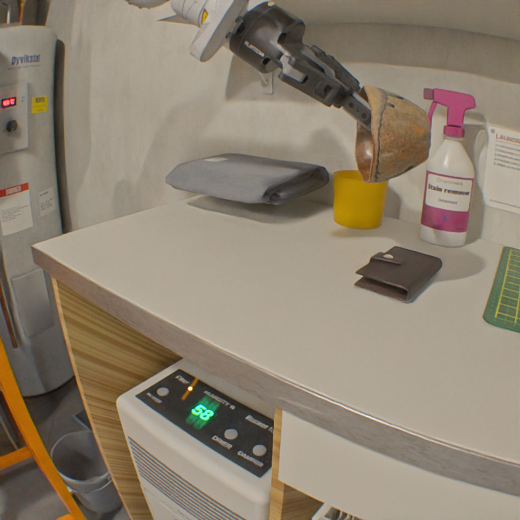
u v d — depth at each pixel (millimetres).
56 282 617
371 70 680
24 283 1270
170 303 423
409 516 283
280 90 810
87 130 1303
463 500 245
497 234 628
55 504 958
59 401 1447
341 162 779
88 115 1277
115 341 749
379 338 365
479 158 611
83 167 1381
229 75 876
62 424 1326
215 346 352
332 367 325
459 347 345
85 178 1390
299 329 381
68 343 666
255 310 414
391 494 289
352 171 721
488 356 328
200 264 522
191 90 958
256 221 701
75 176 1437
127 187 1234
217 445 616
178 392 738
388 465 282
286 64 341
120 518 969
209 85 919
